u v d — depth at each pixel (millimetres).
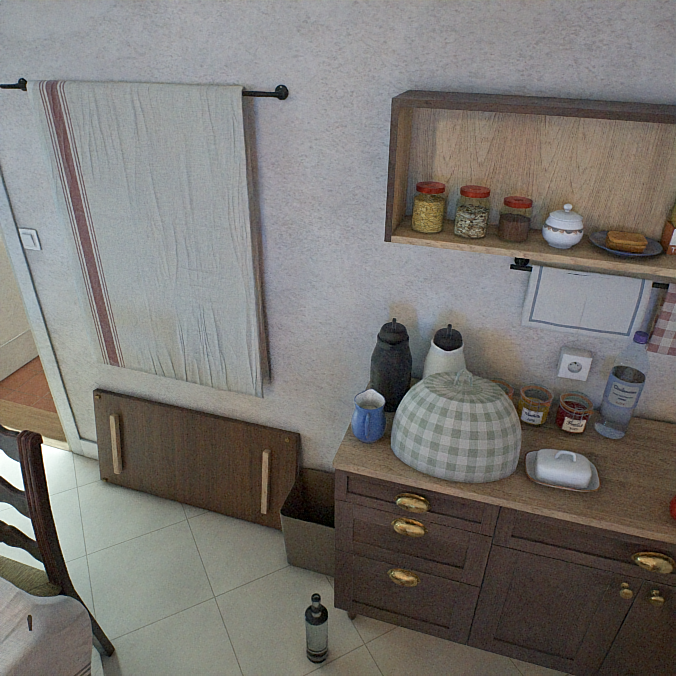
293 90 1431
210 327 1816
